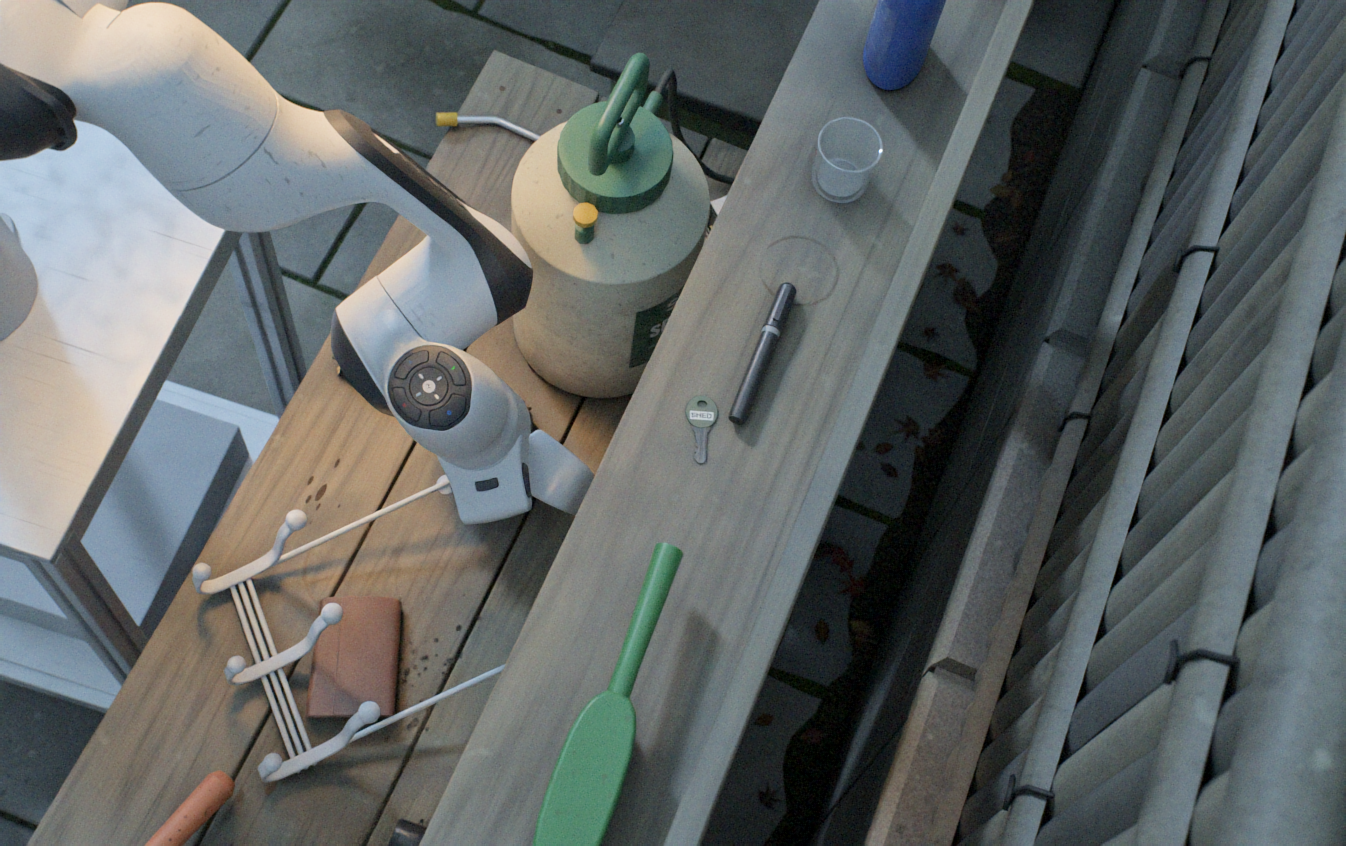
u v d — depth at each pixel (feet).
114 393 5.604
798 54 4.464
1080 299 6.029
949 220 9.438
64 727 7.792
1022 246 9.394
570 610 3.744
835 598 8.406
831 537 8.544
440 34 9.659
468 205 4.740
